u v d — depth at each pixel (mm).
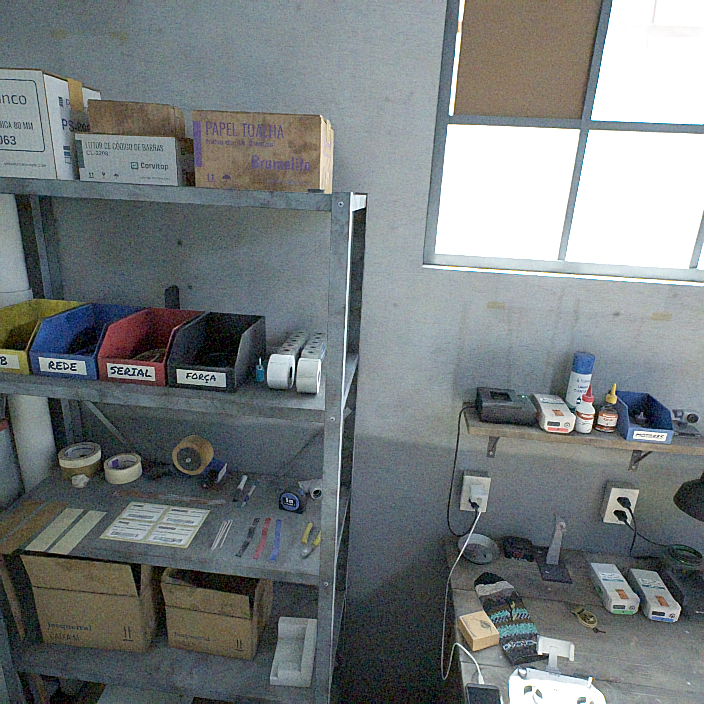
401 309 1318
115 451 1559
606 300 1254
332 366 952
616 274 1283
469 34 1164
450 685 1577
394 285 1300
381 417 1423
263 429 1477
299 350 1213
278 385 1057
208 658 1361
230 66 1178
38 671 1321
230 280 1344
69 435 1525
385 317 1330
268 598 1474
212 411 1016
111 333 1097
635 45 2330
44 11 1185
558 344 1302
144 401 1026
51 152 975
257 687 1289
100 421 1530
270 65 1169
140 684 1294
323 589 1124
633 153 2471
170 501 1351
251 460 1516
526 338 1306
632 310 1255
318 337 1275
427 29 1111
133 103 971
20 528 1217
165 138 974
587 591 1321
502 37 1159
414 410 1405
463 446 1424
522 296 1273
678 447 1189
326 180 1021
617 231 2592
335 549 1098
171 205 1297
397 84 1152
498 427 1235
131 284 1378
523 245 2664
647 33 1190
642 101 2397
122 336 1141
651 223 1320
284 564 1147
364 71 1151
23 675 1619
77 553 1176
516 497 1457
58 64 1219
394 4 1103
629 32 1193
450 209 1363
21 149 977
